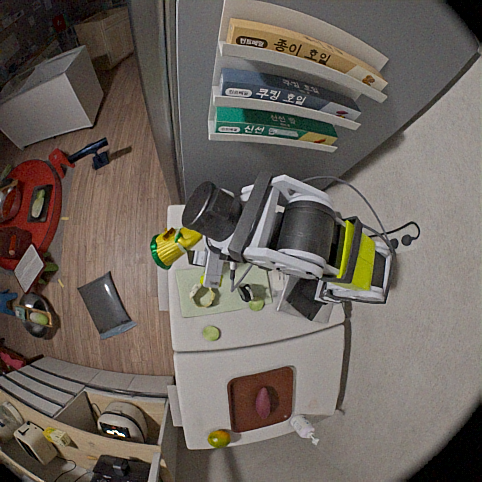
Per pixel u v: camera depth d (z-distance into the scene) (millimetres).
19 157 1558
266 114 396
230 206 192
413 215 405
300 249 158
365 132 439
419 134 331
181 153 611
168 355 1283
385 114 346
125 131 1755
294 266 153
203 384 472
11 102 910
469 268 180
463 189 206
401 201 453
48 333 1165
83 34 1384
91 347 1210
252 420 437
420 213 376
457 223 235
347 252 179
